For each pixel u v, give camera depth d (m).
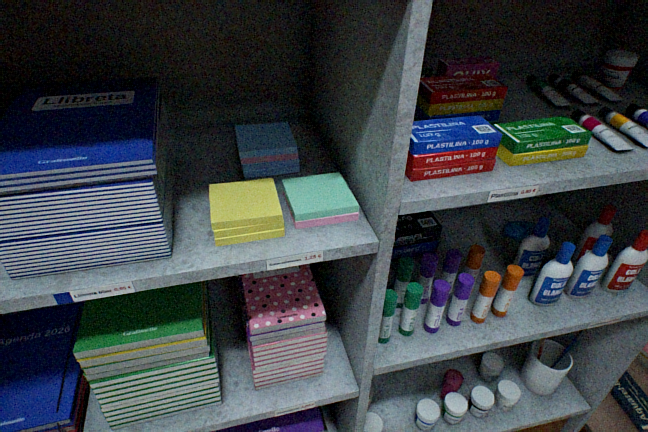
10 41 0.577
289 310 0.607
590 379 0.952
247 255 0.465
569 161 0.537
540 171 0.517
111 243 0.430
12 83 0.606
